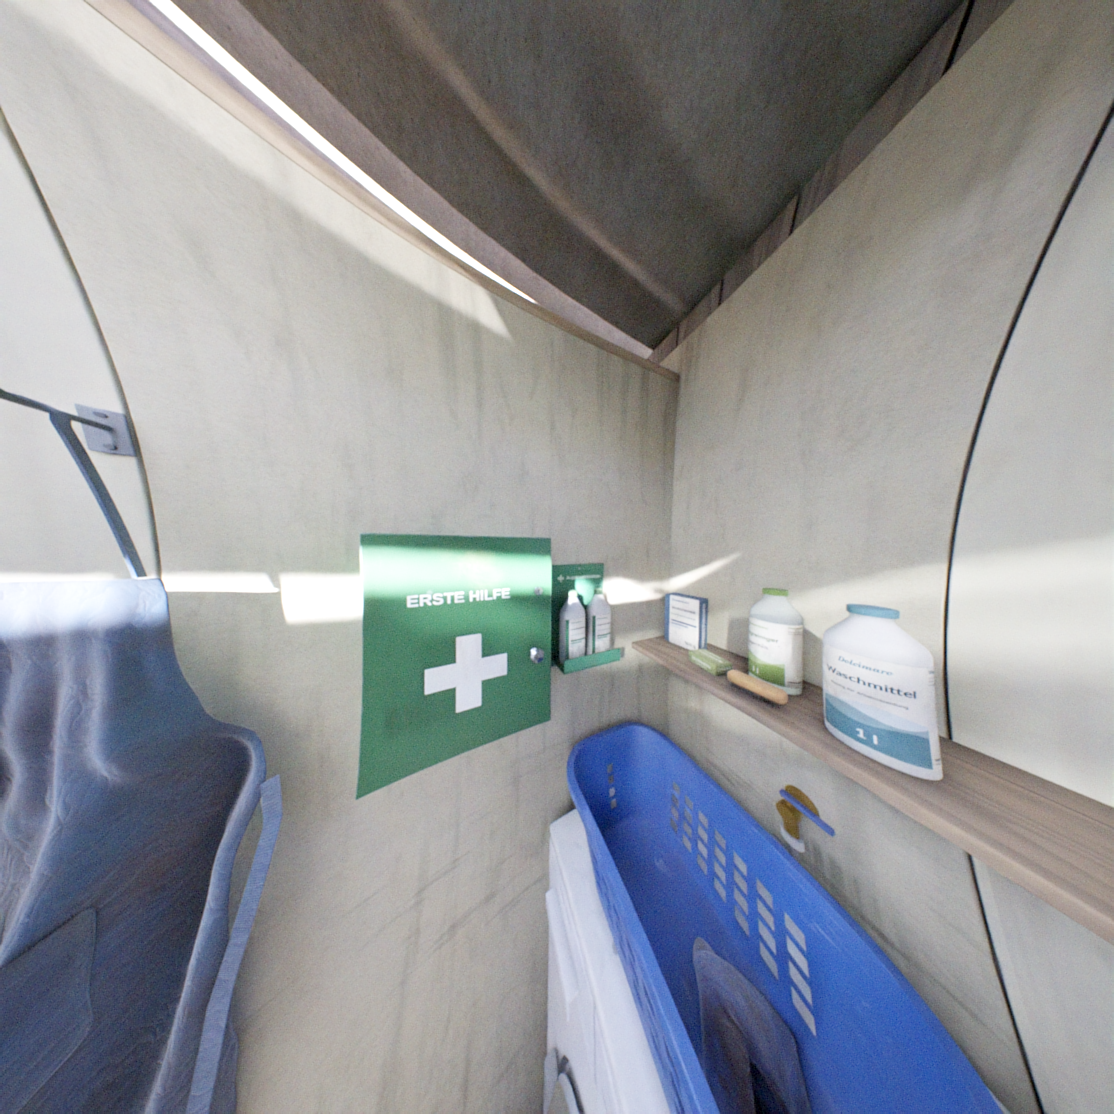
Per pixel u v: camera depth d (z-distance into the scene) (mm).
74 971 394
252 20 618
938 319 493
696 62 555
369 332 519
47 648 371
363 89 617
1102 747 414
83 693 374
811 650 604
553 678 745
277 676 485
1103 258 421
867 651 403
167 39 448
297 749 505
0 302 395
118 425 414
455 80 584
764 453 677
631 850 652
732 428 749
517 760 706
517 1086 755
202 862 456
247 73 629
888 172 565
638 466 854
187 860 443
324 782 526
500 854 699
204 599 447
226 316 450
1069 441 416
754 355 709
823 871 637
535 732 727
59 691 378
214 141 456
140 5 590
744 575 720
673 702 960
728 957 538
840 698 432
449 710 476
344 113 664
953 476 467
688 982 511
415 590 439
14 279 398
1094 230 428
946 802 371
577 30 557
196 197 446
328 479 497
